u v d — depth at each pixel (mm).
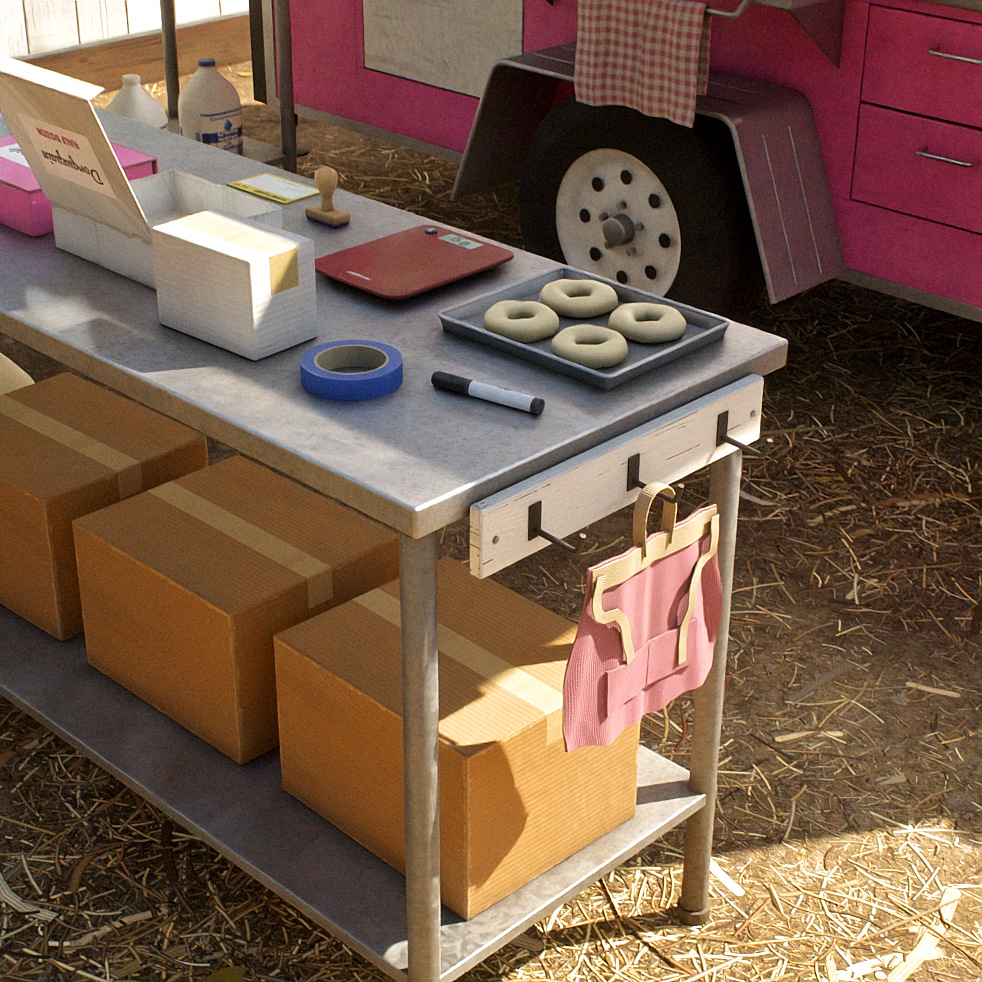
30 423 2824
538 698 2156
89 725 2517
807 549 3424
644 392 1971
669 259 4024
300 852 2275
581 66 3826
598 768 2244
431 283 2210
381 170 5497
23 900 2522
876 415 3957
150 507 2580
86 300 2202
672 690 2075
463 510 1779
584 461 1868
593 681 1946
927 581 3320
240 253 2004
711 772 2372
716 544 2024
